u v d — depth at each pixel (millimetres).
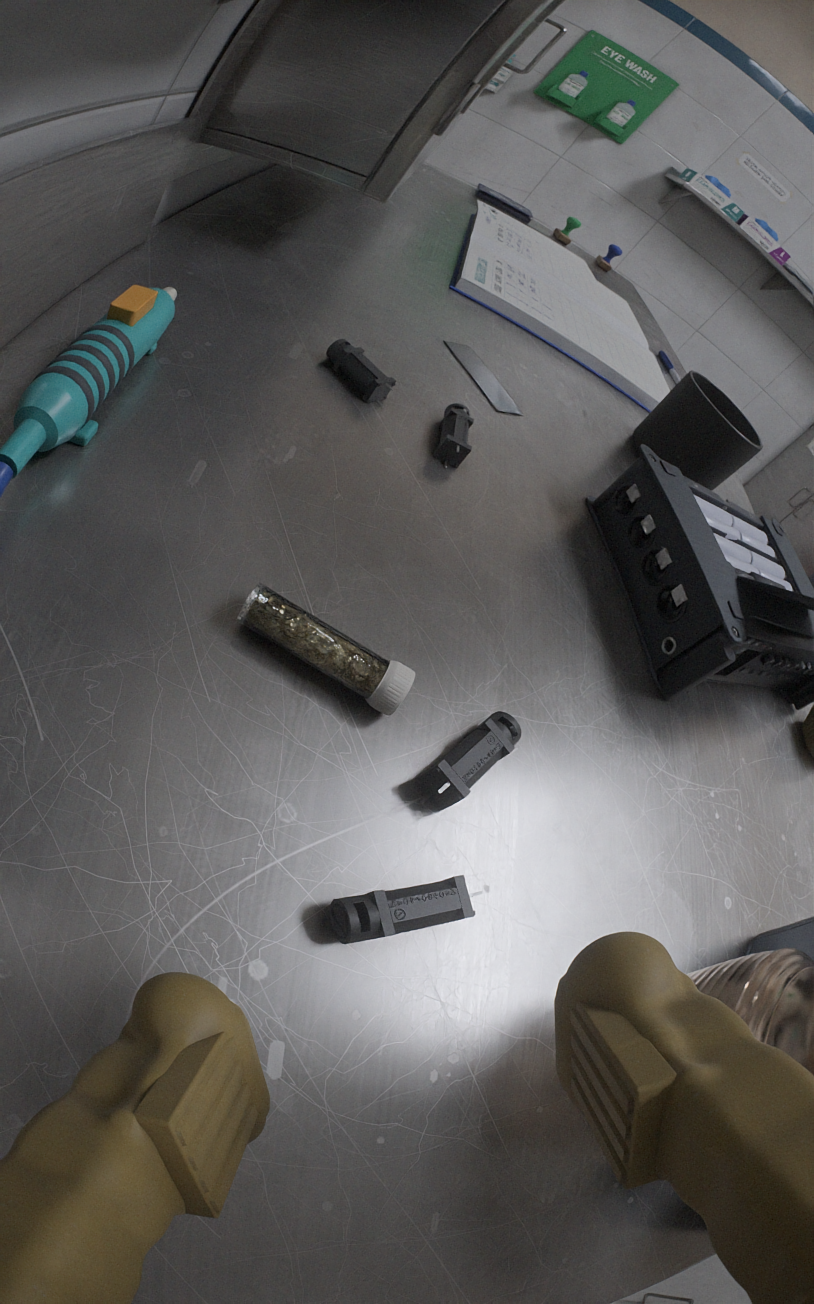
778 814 315
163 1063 65
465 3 173
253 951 155
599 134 1459
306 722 201
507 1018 179
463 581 271
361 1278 101
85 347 188
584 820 238
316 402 287
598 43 1084
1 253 153
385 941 175
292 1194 115
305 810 186
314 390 291
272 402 271
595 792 248
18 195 134
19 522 179
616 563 340
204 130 258
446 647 247
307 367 299
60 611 174
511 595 283
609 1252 131
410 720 222
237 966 150
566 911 212
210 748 180
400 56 215
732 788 301
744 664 325
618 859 237
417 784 210
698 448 409
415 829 201
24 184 131
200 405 248
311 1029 150
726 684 347
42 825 142
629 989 76
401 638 238
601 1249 132
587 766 253
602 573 332
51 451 198
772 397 2278
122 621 184
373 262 419
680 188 1526
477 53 210
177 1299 71
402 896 172
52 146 139
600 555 340
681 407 406
